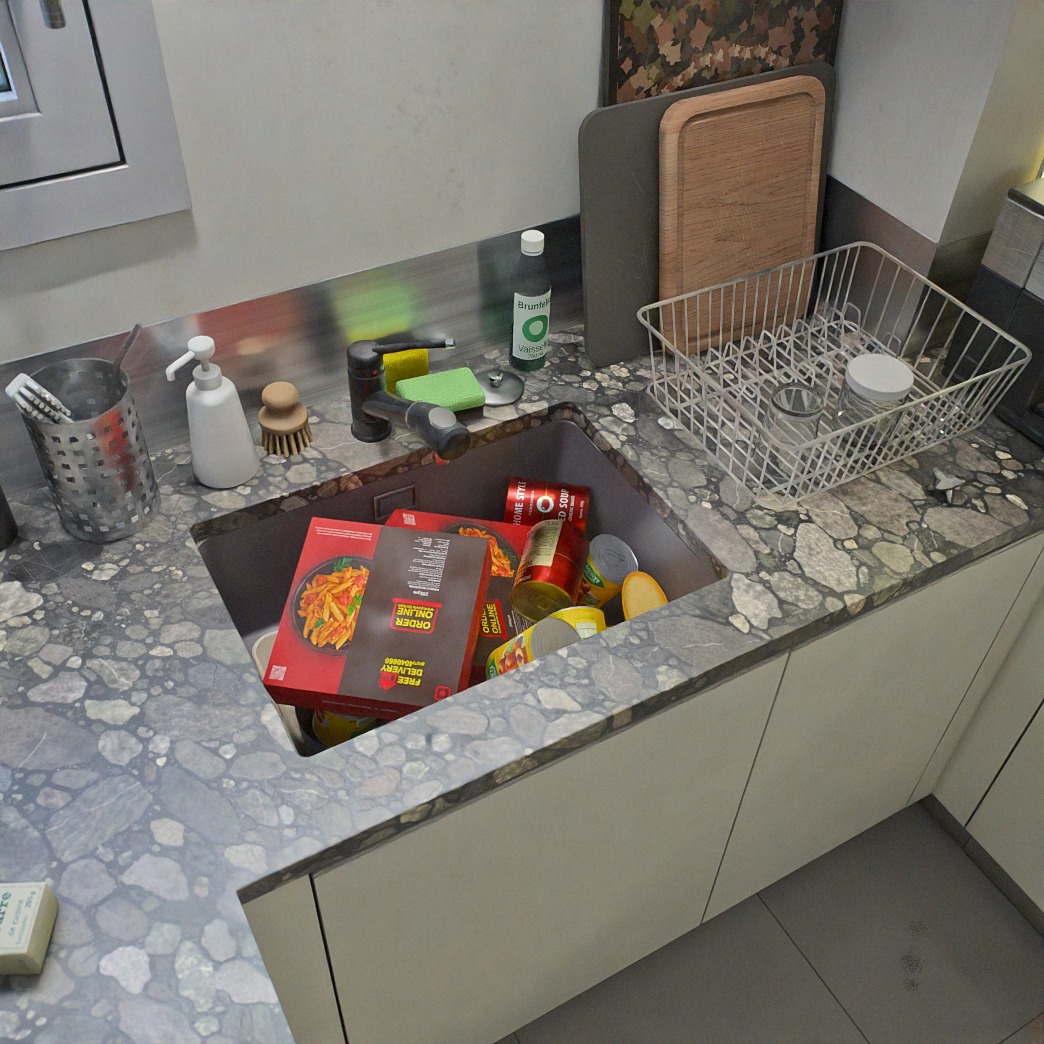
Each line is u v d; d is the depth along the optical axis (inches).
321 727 50.27
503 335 60.73
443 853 45.23
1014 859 71.54
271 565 54.79
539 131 53.49
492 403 57.31
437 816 43.02
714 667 45.61
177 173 45.38
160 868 38.36
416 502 57.03
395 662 46.54
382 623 47.50
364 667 46.50
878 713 61.02
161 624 46.23
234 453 51.35
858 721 60.21
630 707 44.05
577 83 52.83
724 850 63.00
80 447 45.60
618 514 57.56
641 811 52.92
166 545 49.54
